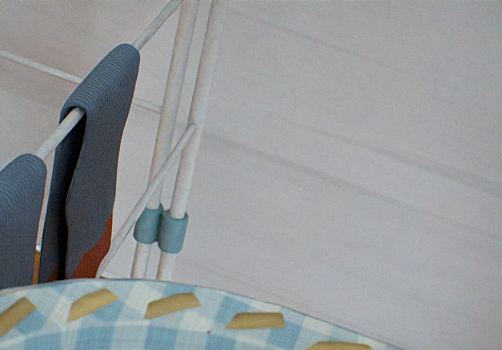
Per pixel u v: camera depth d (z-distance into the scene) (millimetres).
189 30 842
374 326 1009
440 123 906
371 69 906
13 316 269
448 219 940
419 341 1000
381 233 966
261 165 976
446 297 972
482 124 895
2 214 457
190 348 287
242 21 924
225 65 946
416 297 982
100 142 573
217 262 1034
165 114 877
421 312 987
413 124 914
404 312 992
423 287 975
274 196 985
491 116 890
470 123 898
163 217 919
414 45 886
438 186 930
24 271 514
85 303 279
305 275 1009
